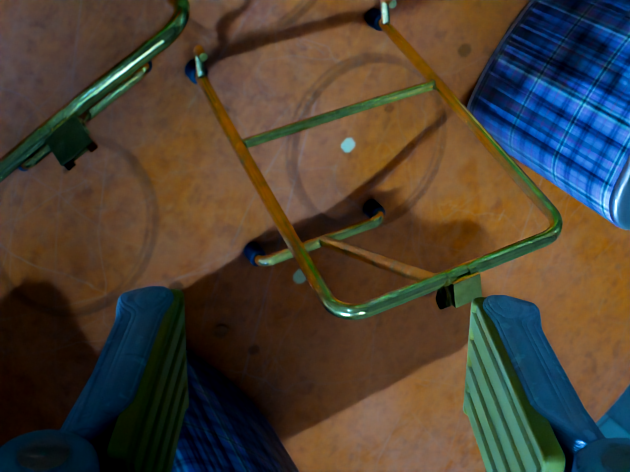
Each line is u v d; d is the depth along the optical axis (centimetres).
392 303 25.1
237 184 34.9
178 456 28.1
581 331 48.7
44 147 28.5
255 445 32.8
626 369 51.9
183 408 17.8
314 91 35.3
